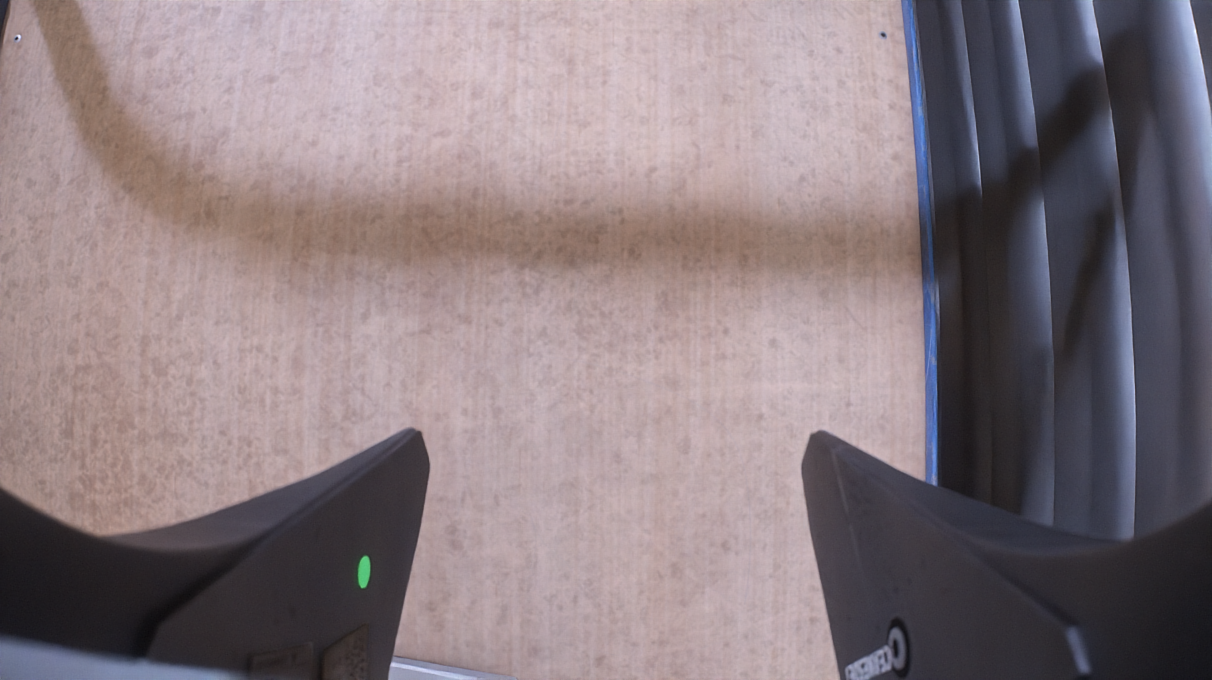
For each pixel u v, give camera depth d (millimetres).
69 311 367
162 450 365
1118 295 388
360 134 386
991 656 77
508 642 370
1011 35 484
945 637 88
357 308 379
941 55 594
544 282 386
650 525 379
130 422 365
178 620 66
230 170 380
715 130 399
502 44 396
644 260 391
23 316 365
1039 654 67
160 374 368
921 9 622
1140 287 367
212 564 74
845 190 402
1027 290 480
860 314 396
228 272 375
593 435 381
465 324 382
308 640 96
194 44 384
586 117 395
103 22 382
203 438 367
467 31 395
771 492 385
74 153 374
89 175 374
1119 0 366
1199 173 318
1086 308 419
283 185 381
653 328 388
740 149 399
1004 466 503
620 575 376
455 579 371
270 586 85
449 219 386
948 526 91
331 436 372
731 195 397
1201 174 317
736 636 377
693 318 390
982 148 534
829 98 406
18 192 370
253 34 387
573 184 392
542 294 386
